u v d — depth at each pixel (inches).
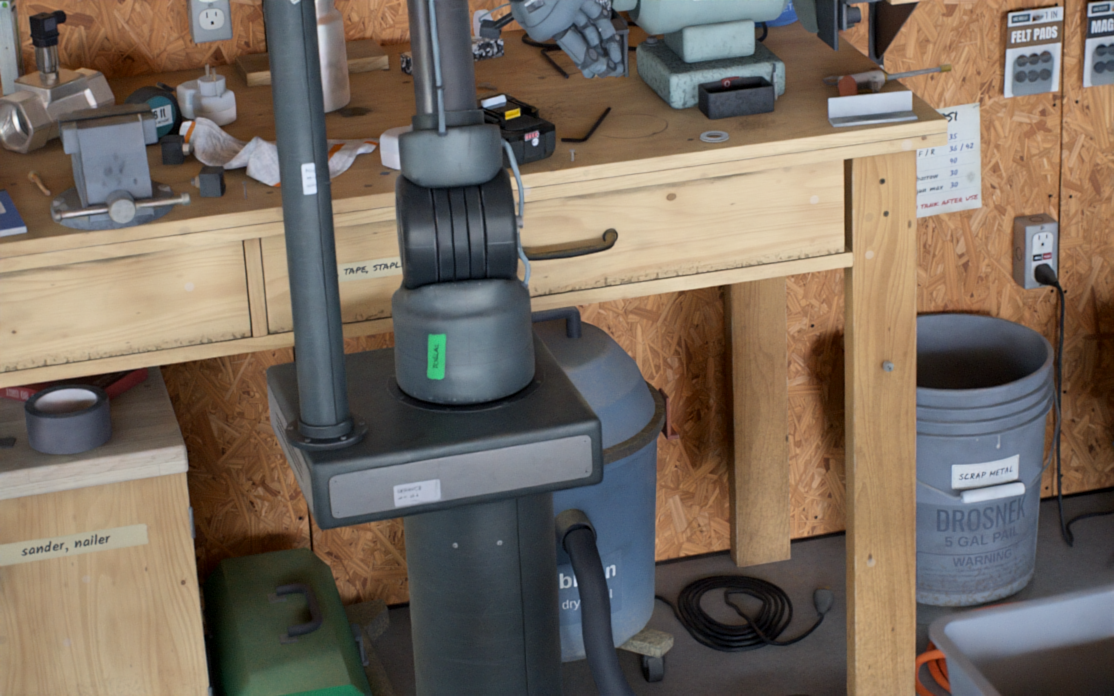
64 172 139.09
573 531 150.70
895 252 143.35
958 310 172.36
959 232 170.39
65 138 128.36
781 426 169.75
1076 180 171.11
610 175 136.50
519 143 135.69
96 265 132.79
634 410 153.98
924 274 170.84
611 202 138.30
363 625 165.02
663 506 172.19
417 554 122.19
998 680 94.96
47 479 139.14
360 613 166.43
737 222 140.43
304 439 116.37
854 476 147.69
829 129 139.39
